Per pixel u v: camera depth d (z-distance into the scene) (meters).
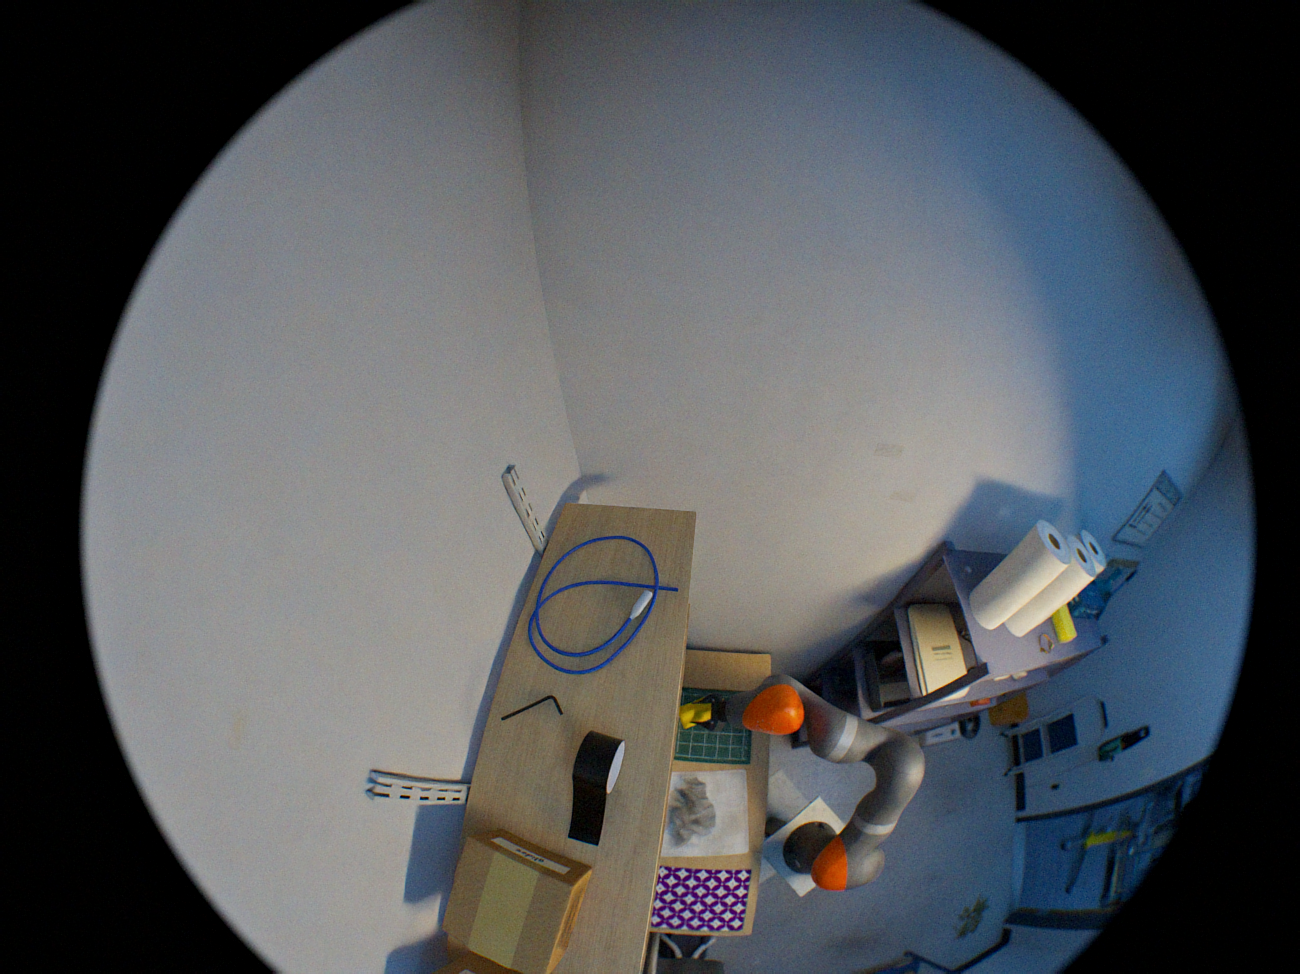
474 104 0.103
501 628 0.427
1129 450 0.279
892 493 0.633
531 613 0.451
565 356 0.502
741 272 0.370
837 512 0.703
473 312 0.281
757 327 0.432
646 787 0.305
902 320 0.365
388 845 0.147
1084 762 0.549
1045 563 0.381
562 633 0.432
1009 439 0.449
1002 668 0.487
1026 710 1.250
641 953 0.161
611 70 0.126
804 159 0.218
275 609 0.110
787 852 0.833
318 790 0.103
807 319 0.407
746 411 0.550
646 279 0.394
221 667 0.057
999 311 0.282
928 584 0.877
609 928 0.184
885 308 0.359
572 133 0.210
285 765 0.084
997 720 1.398
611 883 0.226
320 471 0.148
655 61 0.115
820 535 0.770
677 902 0.685
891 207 0.236
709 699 0.879
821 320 0.403
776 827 1.188
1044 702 1.125
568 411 0.589
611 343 0.480
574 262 0.375
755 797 0.950
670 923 0.623
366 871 0.105
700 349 0.474
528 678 0.388
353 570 0.186
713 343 0.464
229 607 0.072
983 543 0.695
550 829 0.265
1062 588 0.384
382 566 0.219
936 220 0.222
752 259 0.352
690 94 0.161
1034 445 0.432
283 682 0.106
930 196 0.197
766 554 0.852
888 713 0.833
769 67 0.106
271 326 0.074
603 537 0.533
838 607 1.031
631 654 0.413
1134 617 0.511
